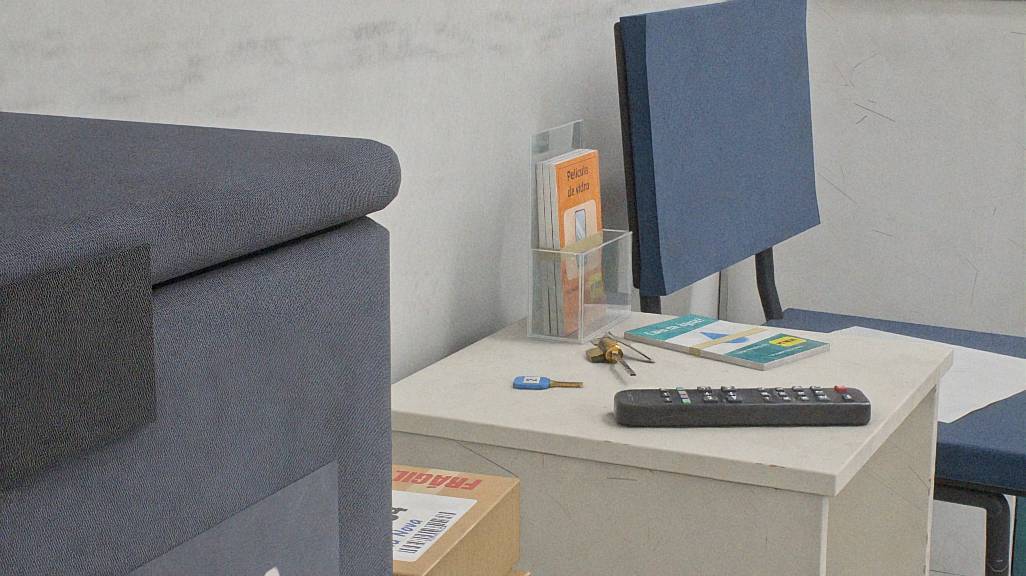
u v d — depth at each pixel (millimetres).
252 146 657
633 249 1822
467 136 1677
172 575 567
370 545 685
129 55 1207
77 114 1164
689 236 1861
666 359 1597
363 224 670
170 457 561
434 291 1648
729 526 1342
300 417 629
